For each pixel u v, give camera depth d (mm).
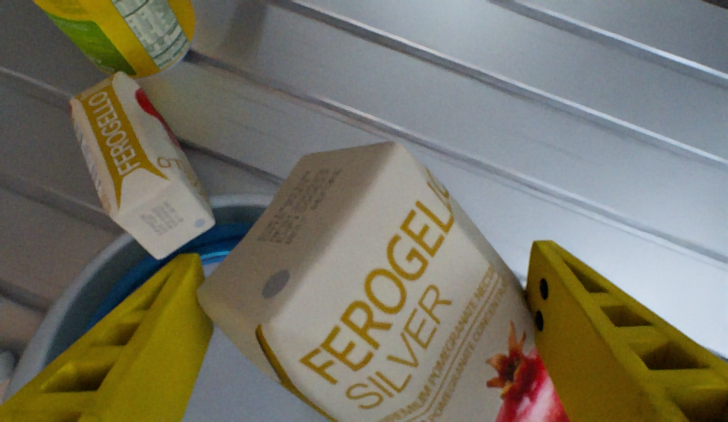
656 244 310
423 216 87
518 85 333
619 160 322
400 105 327
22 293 307
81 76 326
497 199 314
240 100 325
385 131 335
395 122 324
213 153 318
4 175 323
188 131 320
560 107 338
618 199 316
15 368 286
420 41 337
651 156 323
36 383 70
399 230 85
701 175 321
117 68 313
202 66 343
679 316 301
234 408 272
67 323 271
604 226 312
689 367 71
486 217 312
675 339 73
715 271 308
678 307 302
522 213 313
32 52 329
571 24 347
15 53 329
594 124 340
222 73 342
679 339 73
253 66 330
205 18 337
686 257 309
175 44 316
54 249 301
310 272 78
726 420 66
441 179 316
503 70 334
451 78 332
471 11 343
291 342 76
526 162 320
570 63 336
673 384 65
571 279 89
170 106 323
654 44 341
